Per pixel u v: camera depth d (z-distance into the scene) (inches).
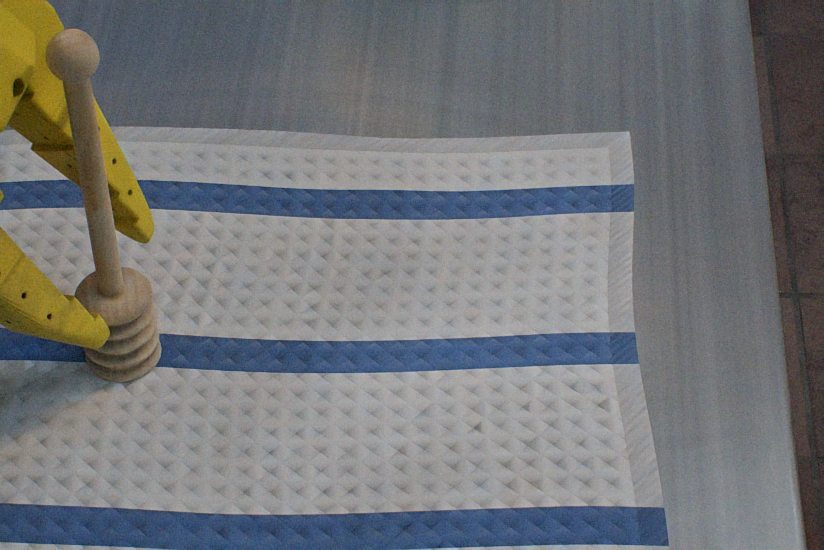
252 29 24.11
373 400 19.58
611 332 20.22
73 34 16.96
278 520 18.48
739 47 23.78
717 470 18.94
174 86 23.31
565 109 22.95
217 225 21.47
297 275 20.88
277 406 19.54
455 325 20.34
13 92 17.27
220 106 23.03
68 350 20.12
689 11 24.31
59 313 18.38
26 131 18.54
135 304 19.18
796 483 18.85
